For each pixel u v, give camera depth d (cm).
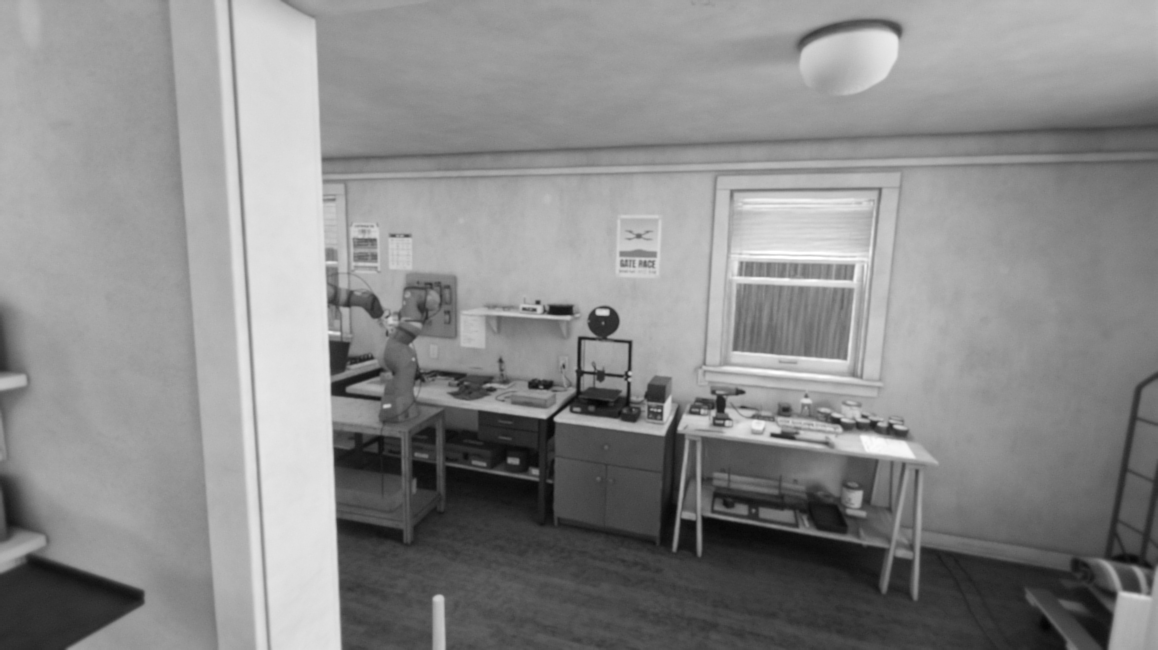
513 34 169.4
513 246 375.4
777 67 192.7
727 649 226.5
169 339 74.6
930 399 303.7
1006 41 165.1
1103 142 265.4
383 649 221.5
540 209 365.5
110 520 84.0
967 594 268.4
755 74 200.6
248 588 73.0
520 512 340.9
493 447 365.0
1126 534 282.0
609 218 350.8
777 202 314.9
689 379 346.8
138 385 77.9
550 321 373.4
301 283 76.5
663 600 257.6
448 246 392.2
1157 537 277.9
